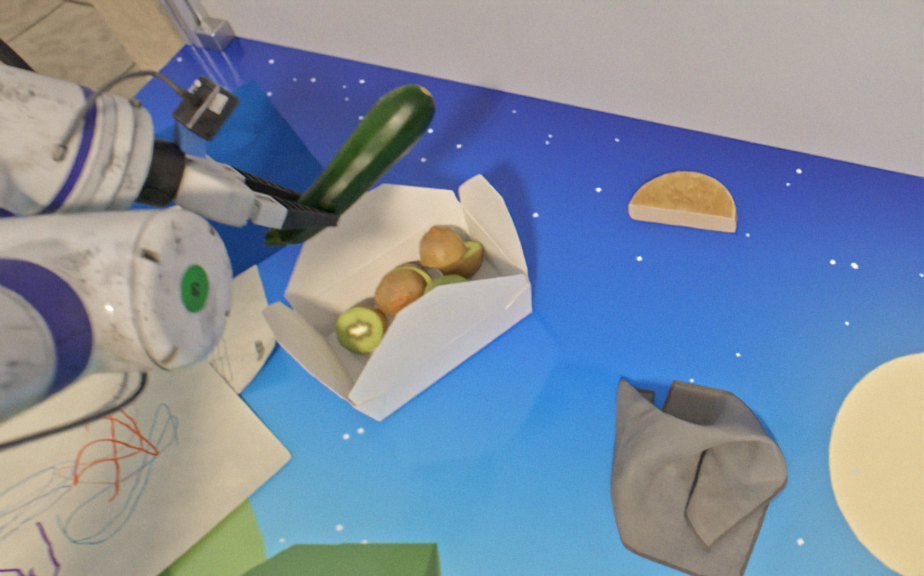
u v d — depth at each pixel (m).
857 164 1.158
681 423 0.848
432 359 0.925
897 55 0.997
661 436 0.849
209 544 0.843
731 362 0.970
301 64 1.318
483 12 1.152
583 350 0.985
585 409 0.938
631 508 0.846
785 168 1.156
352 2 1.217
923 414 0.924
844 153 1.151
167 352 0.493
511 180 1.154
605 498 0.874
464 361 0.979
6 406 0.421
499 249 1.003
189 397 0.950
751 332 0.994
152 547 0.842
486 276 1.053
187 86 1.293
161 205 0.666
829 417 0.924
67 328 0.448
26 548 0.851
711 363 0.970
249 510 0.867
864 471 0.885
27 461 0.906
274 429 0.927
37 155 0.564
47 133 0.568
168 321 0.494
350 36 1.278
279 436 0.921
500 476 0.891
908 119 1.069
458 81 1.375
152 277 0.483
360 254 0.984
